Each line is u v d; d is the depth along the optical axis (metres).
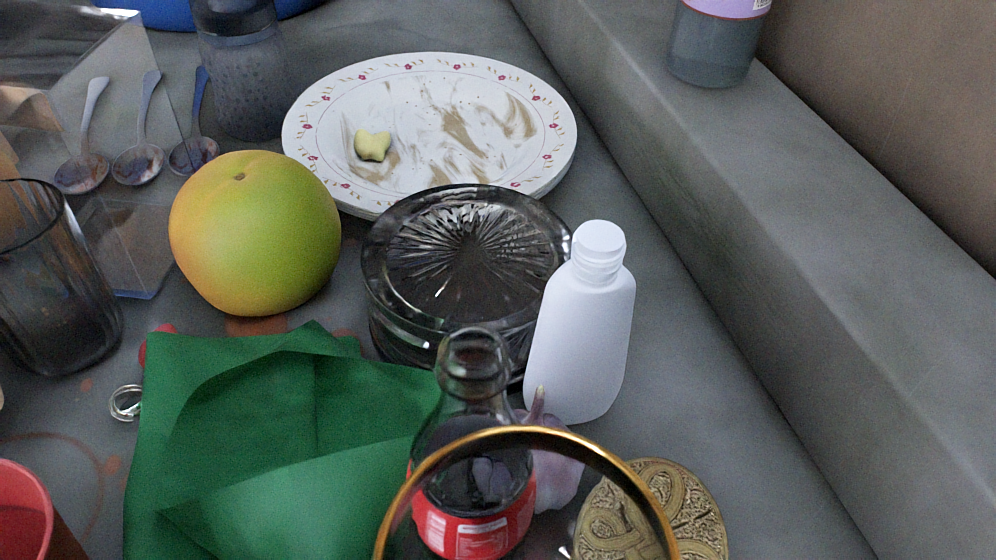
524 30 0.741
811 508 0.367
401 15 0.756
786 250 0.378
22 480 0.267
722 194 0.428
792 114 0.474
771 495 0.371
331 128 0.550
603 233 0.310
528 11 0.728
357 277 0.474
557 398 0.375
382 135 0.537
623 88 0.538
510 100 0.588
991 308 0.351
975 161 0.390
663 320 0.457
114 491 0.360
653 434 0.395
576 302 0.322
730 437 0.396
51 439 0.379
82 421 0.388
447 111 0.595
